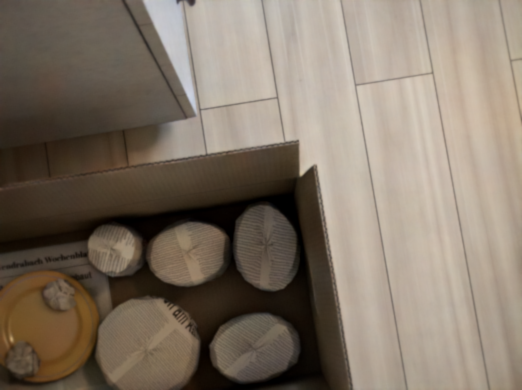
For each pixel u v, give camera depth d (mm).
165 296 1782
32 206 1402
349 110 1819
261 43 1832
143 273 1786
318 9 1837
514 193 1802
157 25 1146
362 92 1822
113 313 1705
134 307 1701
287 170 1428
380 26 1833
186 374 1693
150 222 1795
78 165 1813
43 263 1787
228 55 1830
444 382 1770
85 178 1320
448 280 1787
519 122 1814
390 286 1787
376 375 1772
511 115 1815
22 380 1767
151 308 1700
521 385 1769
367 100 1820
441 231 1796
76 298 1749
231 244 1703
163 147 1815
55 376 1733
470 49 1828
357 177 1807
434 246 1794
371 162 1809
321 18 1835
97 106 1489
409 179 1806
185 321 1703
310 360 1769
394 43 1830
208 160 1326
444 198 1802
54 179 1312
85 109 1497
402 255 1792
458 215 1799
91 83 1334
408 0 1837
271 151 1330
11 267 1787
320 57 1828
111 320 1700
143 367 1688
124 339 1694
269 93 1823
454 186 1804
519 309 1782
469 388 1769
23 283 1751
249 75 1826
